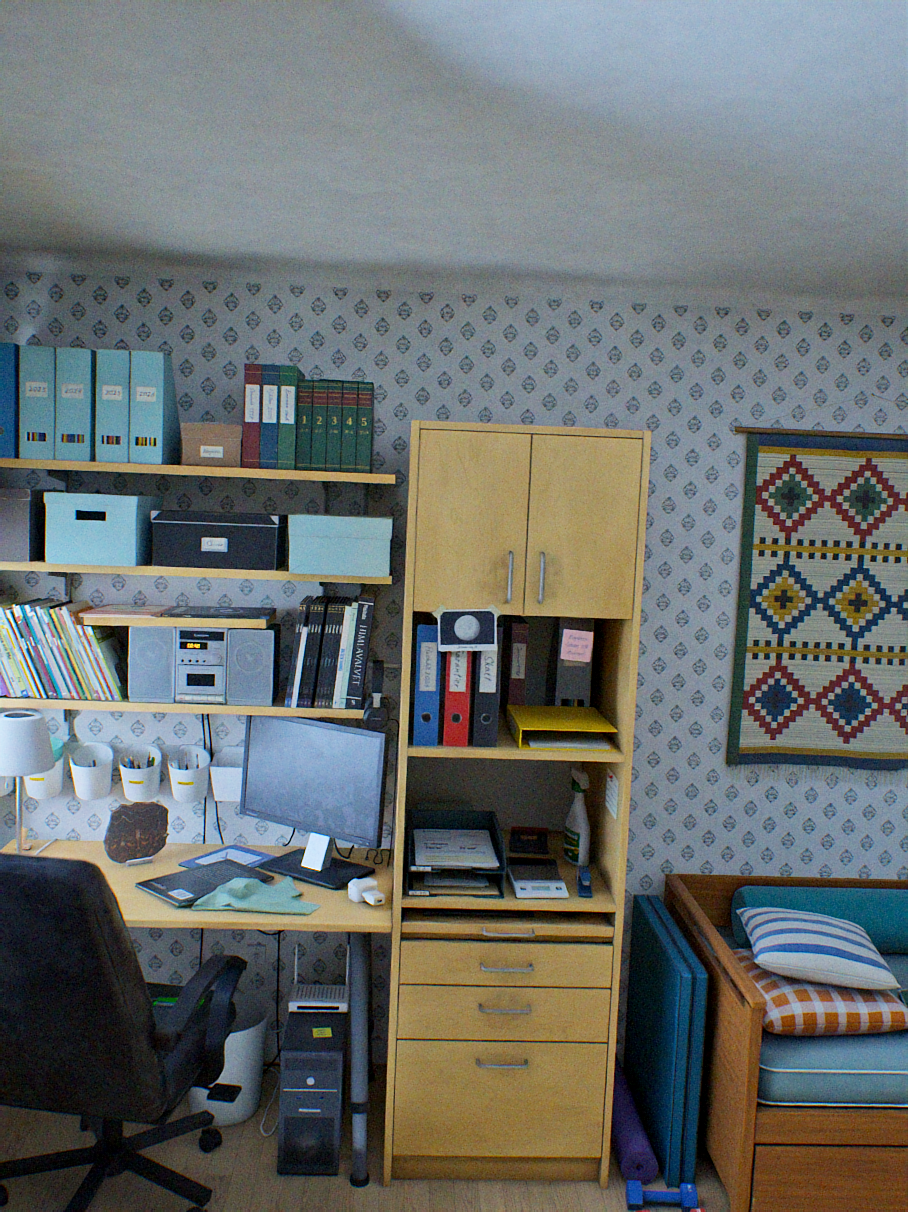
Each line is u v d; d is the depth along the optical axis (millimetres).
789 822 3456
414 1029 2810
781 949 2794
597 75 1679
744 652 3375
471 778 3386
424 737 2769
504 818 3403
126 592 3292
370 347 3254
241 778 3260
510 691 3101
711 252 2806
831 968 2762
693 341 3296
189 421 3251
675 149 2011
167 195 2475
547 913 2902
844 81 1663
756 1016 2583
